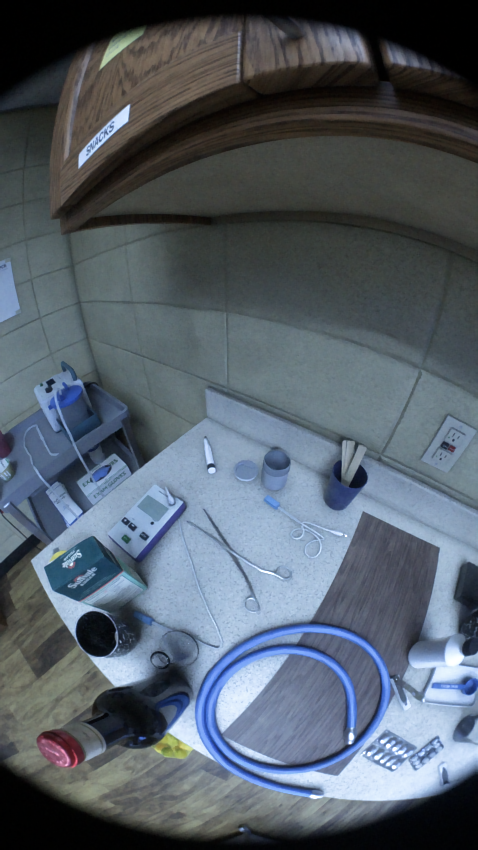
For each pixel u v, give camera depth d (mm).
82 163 78
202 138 60
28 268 599
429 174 57
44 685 417
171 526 441
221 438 641
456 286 206
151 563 378
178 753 292
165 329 636
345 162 85
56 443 704
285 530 442
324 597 334
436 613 264
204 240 403
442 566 338
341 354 390
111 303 737
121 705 90
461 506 343
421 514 418
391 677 193
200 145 64
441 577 320
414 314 273
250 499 498
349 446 447
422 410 342
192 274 474
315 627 283
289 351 452
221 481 533
